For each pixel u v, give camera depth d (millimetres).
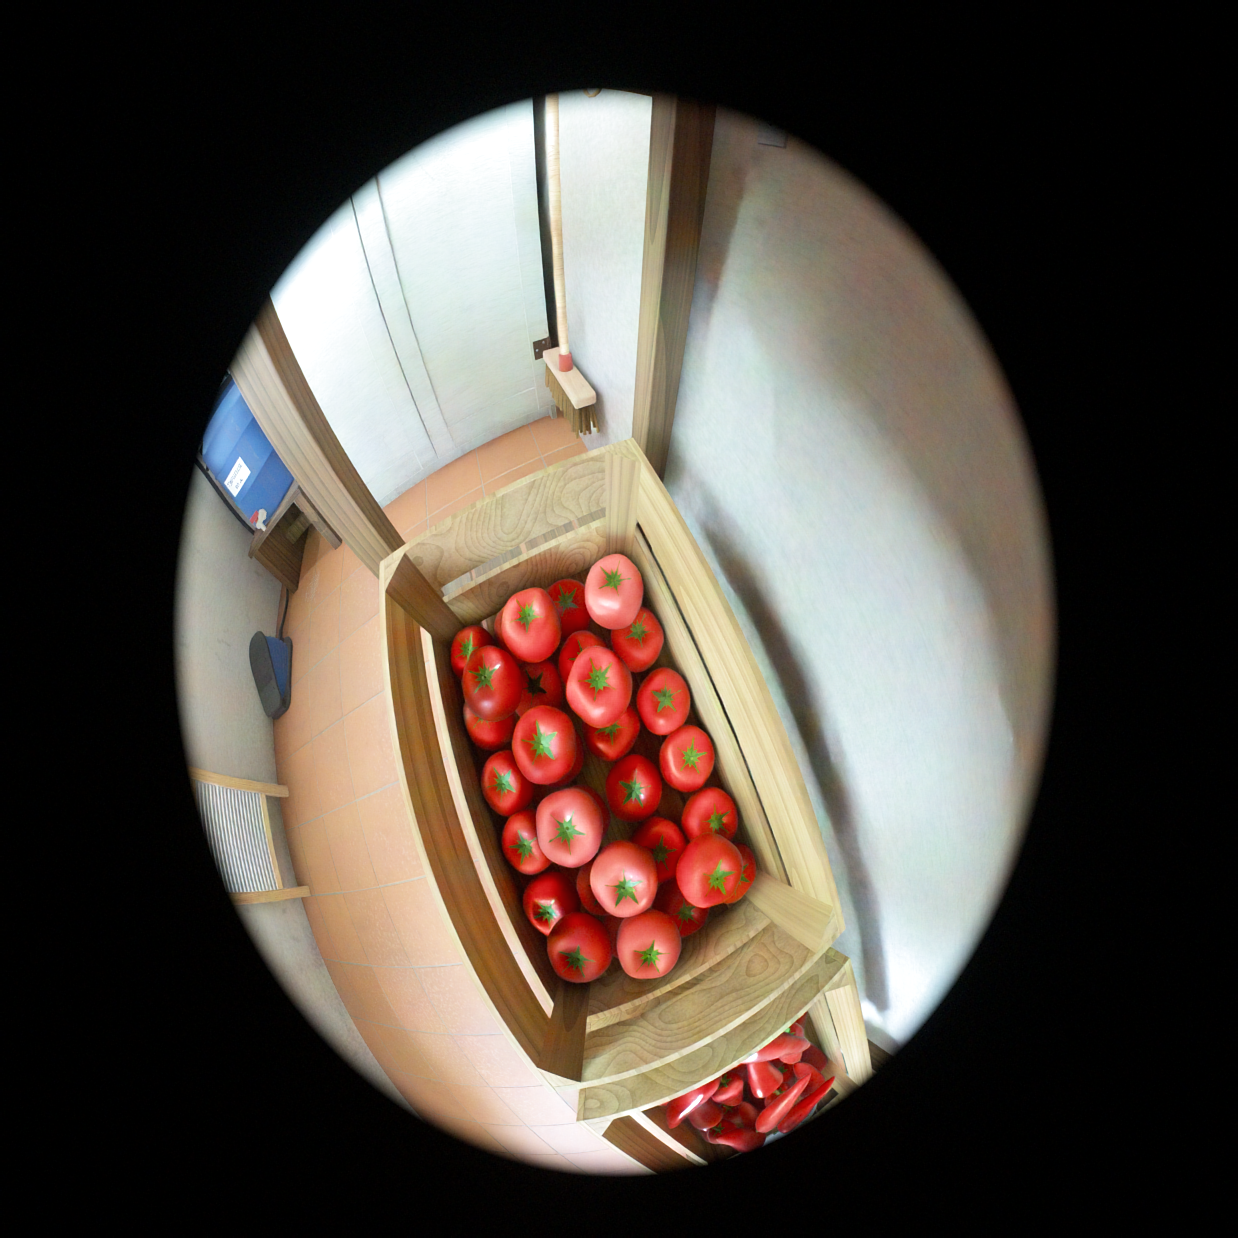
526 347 643
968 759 98
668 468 467
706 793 329
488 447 860
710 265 185
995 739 69
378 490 692
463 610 394
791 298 139
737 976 183
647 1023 169
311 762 507
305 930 275
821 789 325
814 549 248
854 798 259
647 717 357
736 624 243
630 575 340
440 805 230
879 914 199
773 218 95
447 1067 241
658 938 220
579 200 258
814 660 294
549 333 751
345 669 608
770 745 229
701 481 395
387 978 333
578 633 382
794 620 311
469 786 309
